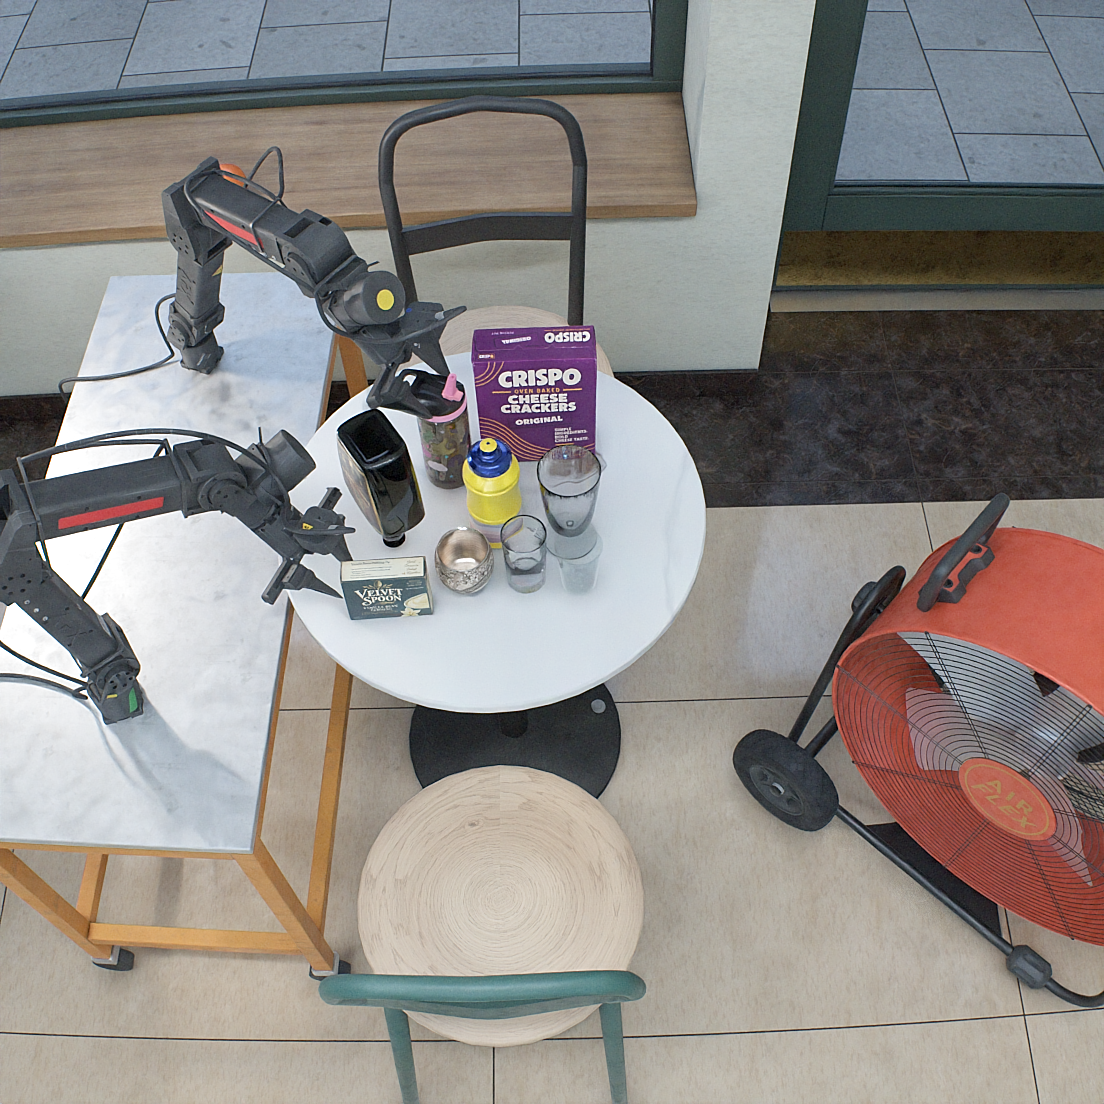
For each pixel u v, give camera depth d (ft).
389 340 4.757
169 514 5.841
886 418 8.867
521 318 7.407
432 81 7.997
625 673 7.774
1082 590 5.212
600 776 7.339
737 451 8.725
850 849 7.096
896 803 6.591
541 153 7.685
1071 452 8.667
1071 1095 6.266
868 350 9.235
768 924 6.865
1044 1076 6.331
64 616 4.548
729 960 6.758
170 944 6.200
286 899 5.499
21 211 7.550
